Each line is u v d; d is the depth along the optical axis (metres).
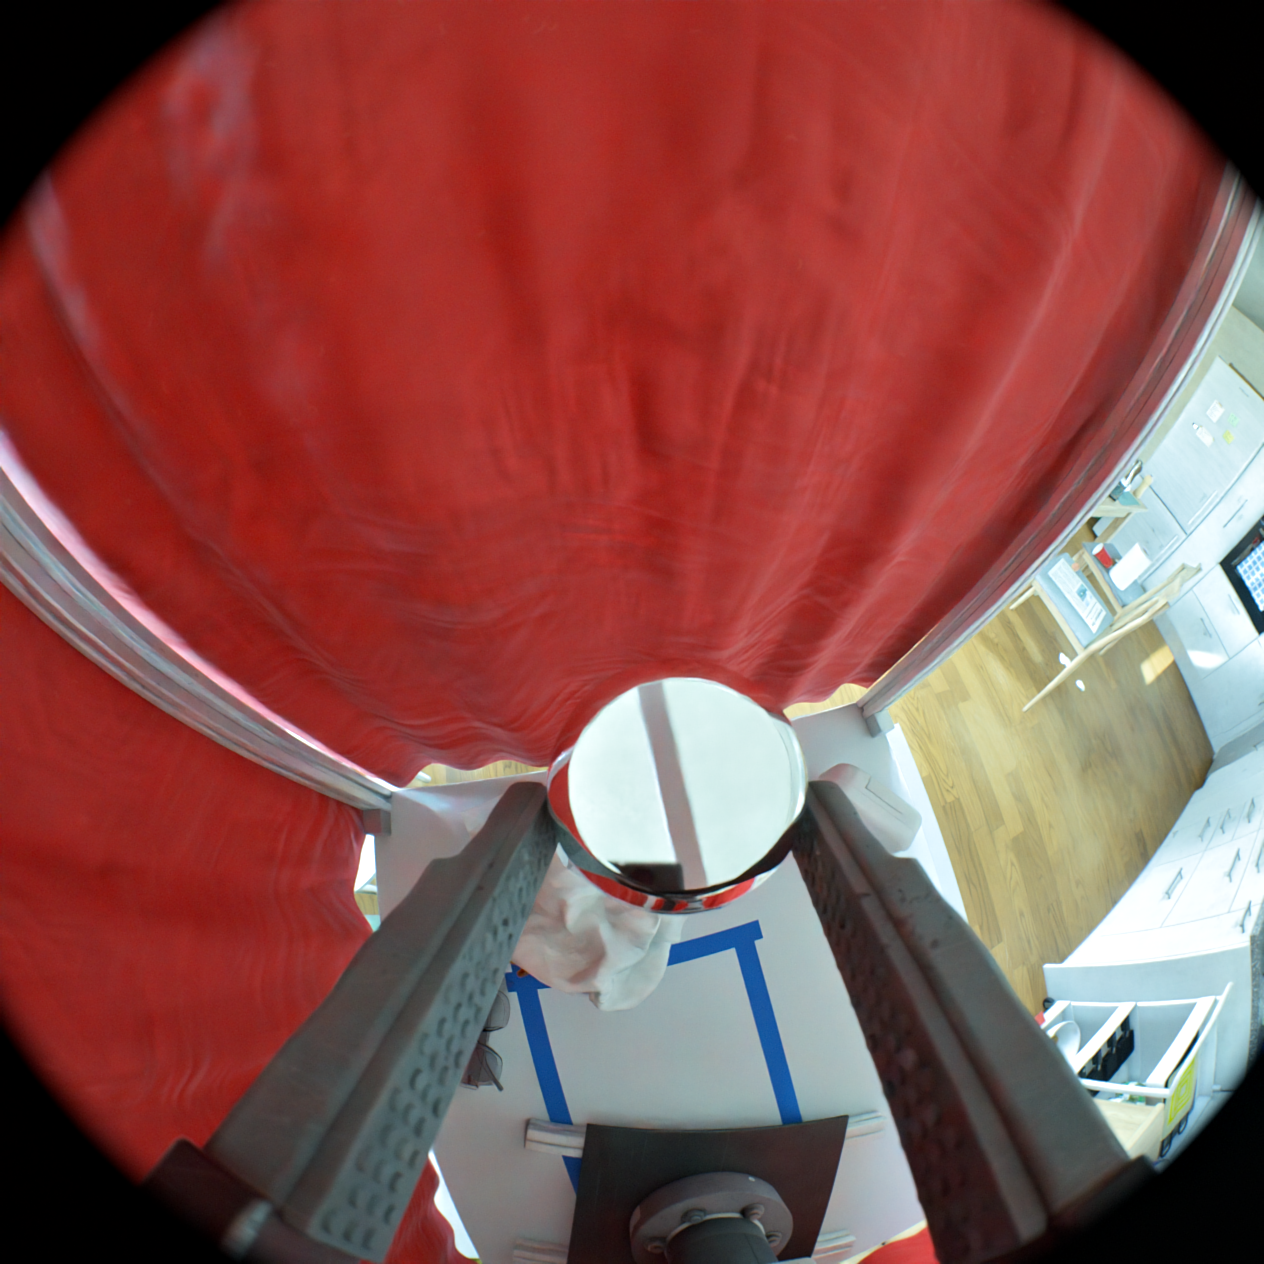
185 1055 0.085
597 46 0.053
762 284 0.129
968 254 0.118
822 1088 0.305
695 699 0.085
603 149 0.086
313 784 0.343
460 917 0.052
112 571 0.126
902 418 0.203
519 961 0.337
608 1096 0.307
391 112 0.054
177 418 0.100
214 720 0.211
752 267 0.123
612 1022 0.360
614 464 0.205
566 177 0.092
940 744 1.402
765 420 0.185
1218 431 0.986
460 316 0.123
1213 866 0.528
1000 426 0.208
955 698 1.509
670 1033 0.355
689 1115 0.294
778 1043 0.345
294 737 0.308
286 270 0.079
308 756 0.326
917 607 0.430
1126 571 1.268
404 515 0.176
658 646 0.356
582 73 0.061
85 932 0.068
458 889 0.058
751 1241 0.125
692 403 0.176
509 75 0.057
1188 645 1.557
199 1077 0.085
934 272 0.129
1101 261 0.096
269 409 0.120
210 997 0.138
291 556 0.181
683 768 0.080
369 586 0.218
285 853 0.300
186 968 0.132
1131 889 0.961
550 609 0.288
